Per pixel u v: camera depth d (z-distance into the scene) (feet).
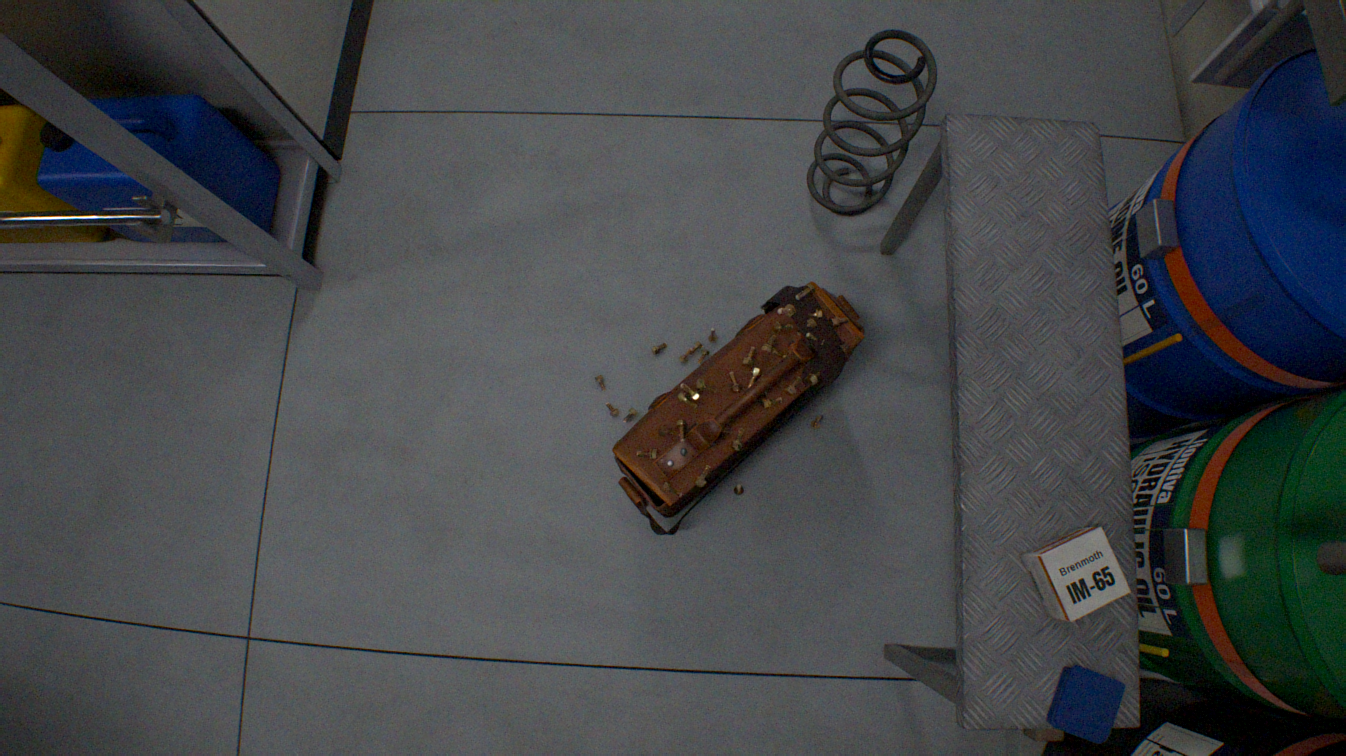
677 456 3.344
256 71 3.849
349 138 4.880
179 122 3.577
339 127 4.786
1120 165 4.750
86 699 4.105
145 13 3.336
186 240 4.293
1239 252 2.475
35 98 2.445
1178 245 2.760
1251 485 2.382
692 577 4.231
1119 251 3.244
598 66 4.962
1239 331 2.665
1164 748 2.976
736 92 4.901
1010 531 2.887
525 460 4.392
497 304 4.607
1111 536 2.874
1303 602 2.080
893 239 4.394
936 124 4.829
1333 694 2.042
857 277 4.607
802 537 4.270
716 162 4.792
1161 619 2.867
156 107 3.602
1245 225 2.407
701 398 3.396
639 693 4.099
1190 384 3.152
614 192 4.758
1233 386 2.977
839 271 4.617
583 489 4.350
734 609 4.190
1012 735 3.923
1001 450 2.957
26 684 4.121
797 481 4.340
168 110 3.595
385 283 4.649
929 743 4.013
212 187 3.779
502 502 4.341
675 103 4.890
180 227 4.094
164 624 4.205
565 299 4.606
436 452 4.411
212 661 4.157
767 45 4.976
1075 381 3.013
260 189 4.221
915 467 4.346
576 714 4.079
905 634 4.144
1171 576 2.584
